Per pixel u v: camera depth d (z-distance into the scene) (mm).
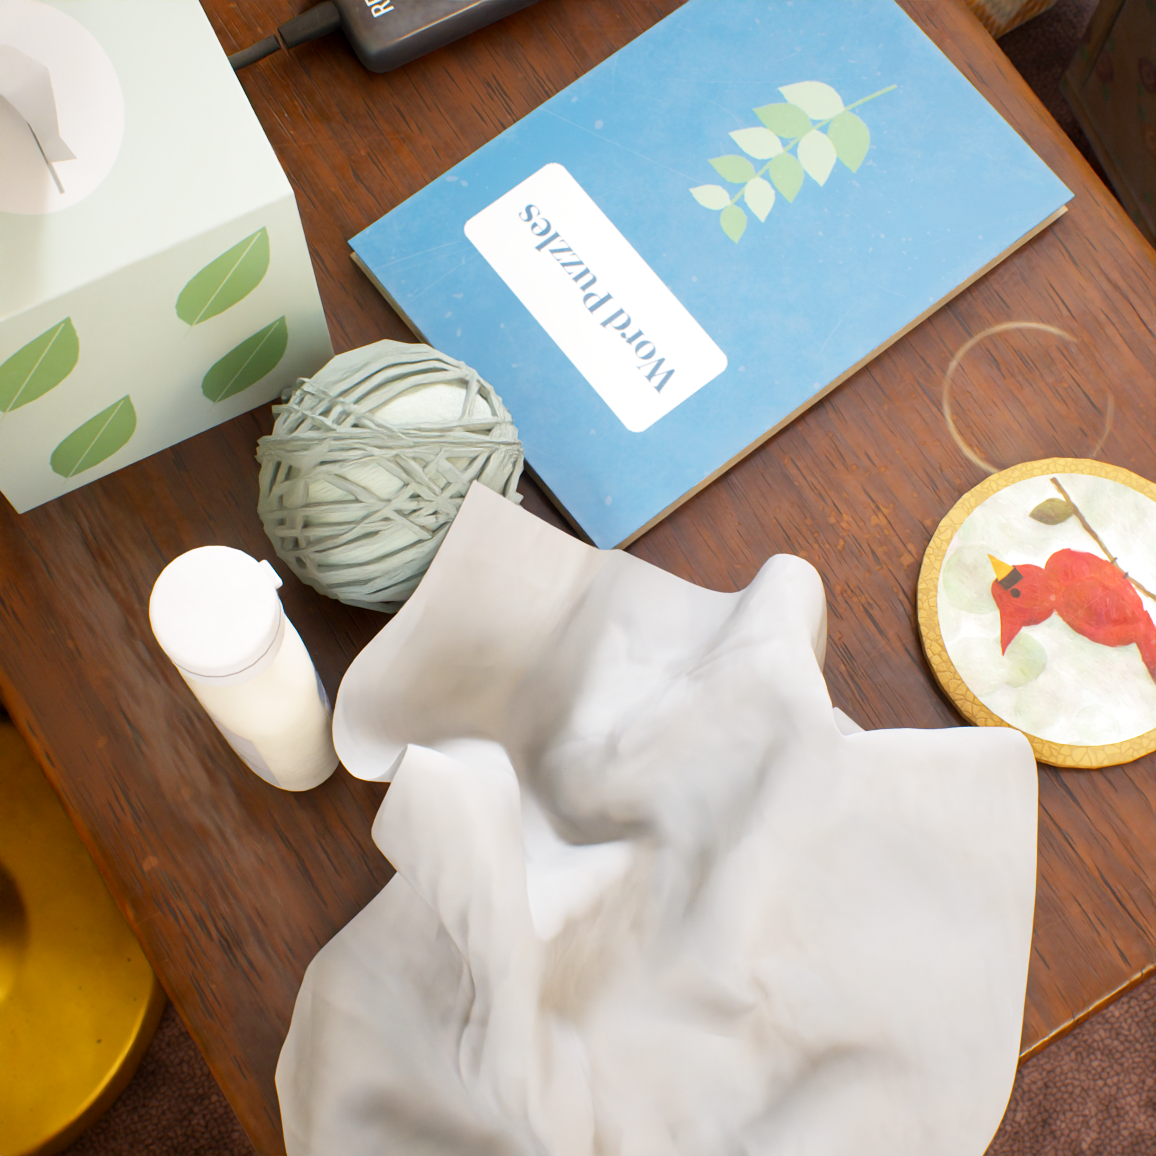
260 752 584
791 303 678
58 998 1177
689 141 694
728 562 664
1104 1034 1215
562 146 693
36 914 1187
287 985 625
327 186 699
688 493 670
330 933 629
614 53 703
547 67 713
